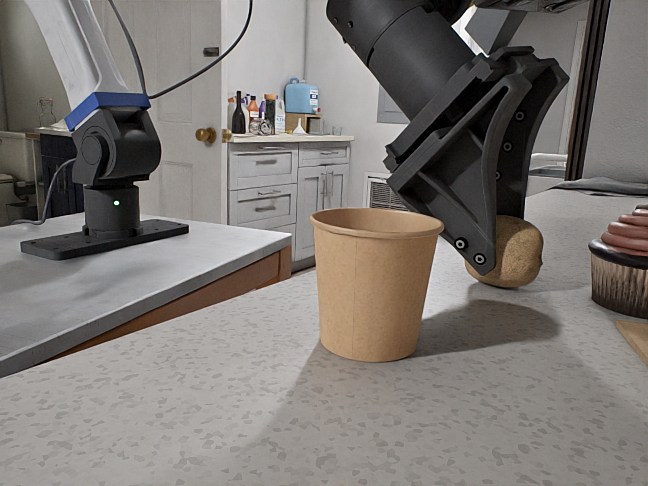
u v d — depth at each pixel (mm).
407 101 348
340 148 3765
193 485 159
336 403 208
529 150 364
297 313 300
